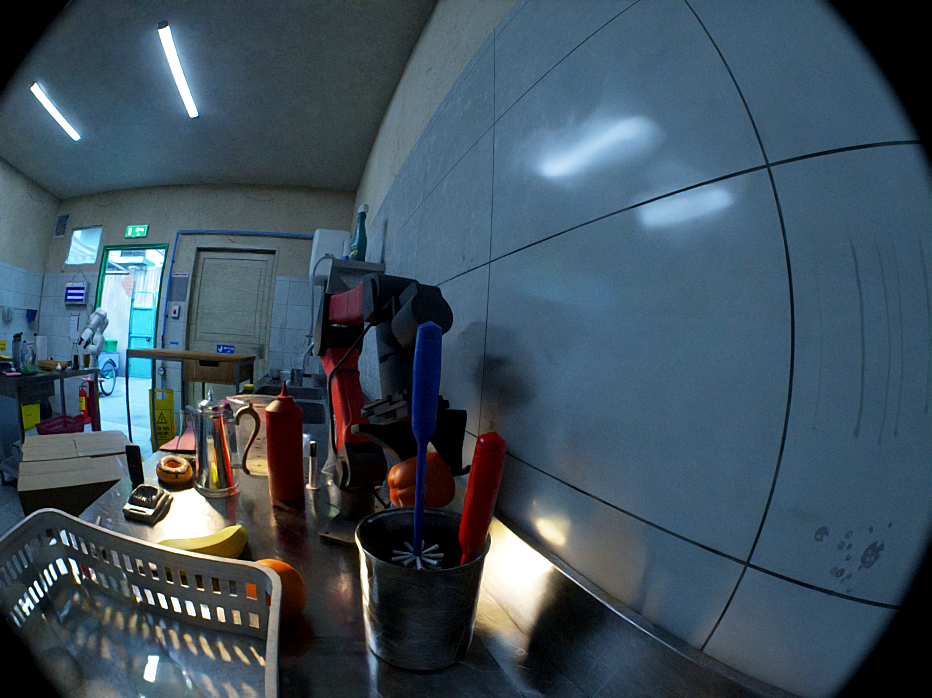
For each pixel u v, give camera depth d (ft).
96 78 2.396
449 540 1.152
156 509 1.315
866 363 0.241
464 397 1.816
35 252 5.580
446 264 2.190
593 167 0.959
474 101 1.900
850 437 0.260
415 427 0.998
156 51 2.882
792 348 0.411
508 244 1.475
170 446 2.370
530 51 1.252
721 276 0.577
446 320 1.373
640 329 0.811
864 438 0.227
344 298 2.009
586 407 0.988
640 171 0.778
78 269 7.609
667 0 0.467
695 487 0.600
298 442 2.105
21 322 5.248
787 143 0.342
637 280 0.821
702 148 0.570
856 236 0.238
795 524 0.336
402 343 1.409
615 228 0.891
